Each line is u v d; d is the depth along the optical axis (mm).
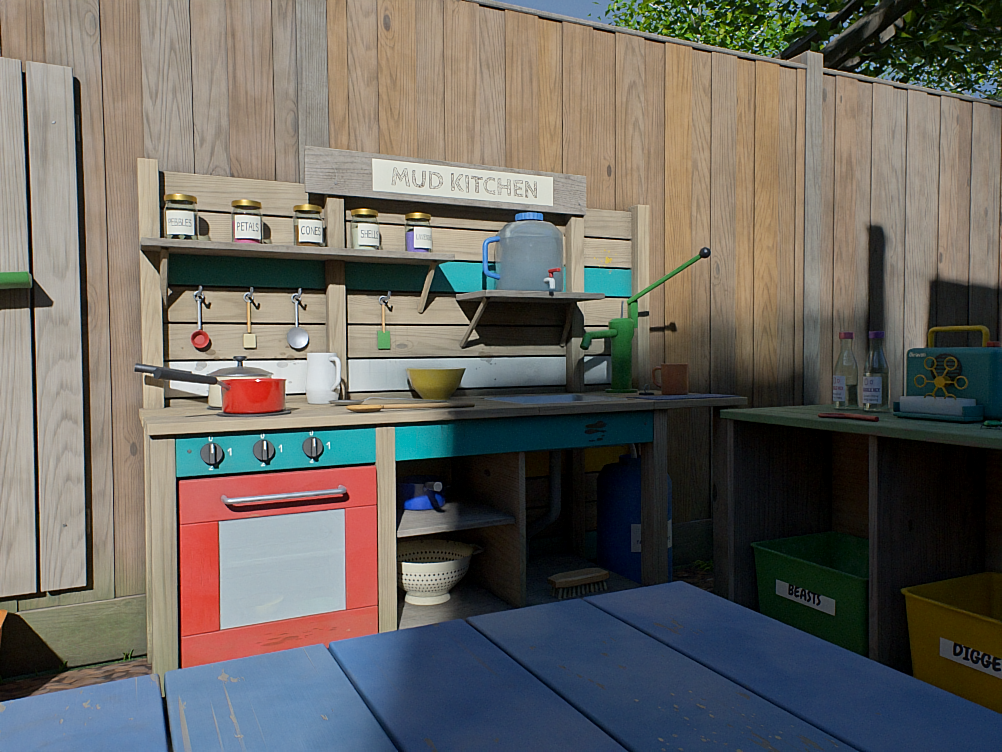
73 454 1852
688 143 2672
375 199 2157
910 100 3153
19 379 1801
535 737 525
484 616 760
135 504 1950
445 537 2274
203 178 1962
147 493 1889
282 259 2051
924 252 3224
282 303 2054
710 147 2722
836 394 1941
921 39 4695
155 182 1880
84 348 1887
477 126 2325
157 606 1527
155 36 1940
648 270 2523
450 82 2284
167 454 1527
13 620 1839
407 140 2230
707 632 715
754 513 1993
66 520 1849
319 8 2106
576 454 2420
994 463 1722
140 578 1959
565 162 2461
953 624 1480
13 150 1787
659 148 2627
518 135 2386
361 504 1680
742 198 2792
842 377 1926
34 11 1834
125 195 1923
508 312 2347
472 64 2313
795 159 2896
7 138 1781
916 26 4640
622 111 2551
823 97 2952
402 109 2222
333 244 2071
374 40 2188
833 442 2101
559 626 731
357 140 2173
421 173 2159
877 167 3081
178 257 1941
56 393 1834
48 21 1842
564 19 2441
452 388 2112
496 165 2362
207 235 1969
